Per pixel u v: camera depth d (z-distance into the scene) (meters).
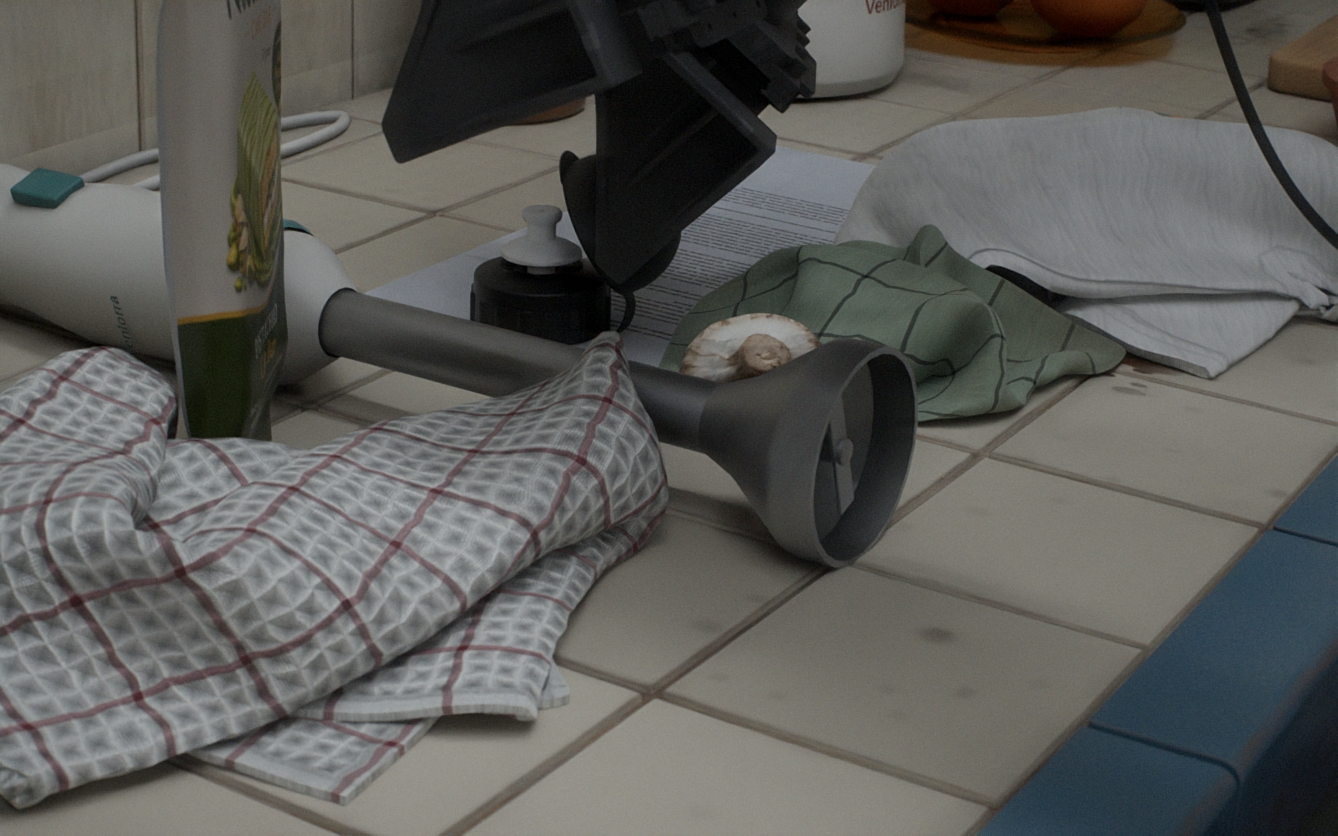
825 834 0.545
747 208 1.008
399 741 0.573
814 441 0.649
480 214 0.992
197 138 0.642
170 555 0.546
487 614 0.614
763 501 0.663
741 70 0.809
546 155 1.081
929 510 0.722
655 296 0.896
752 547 0.692
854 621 0.649
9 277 0.822
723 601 0.658
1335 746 0.672
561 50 0.598
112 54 1.019
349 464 0.624
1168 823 0.552
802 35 0.824
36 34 0.977
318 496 0.600
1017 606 0.661
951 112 1.185
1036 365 0.816
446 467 0.636
